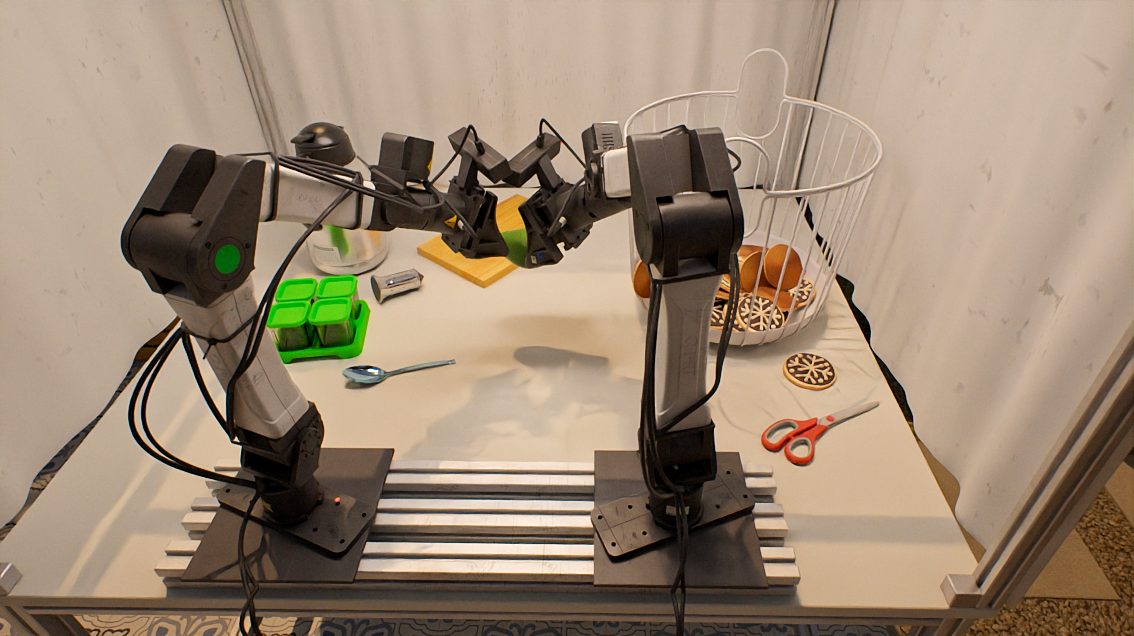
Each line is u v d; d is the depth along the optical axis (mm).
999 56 806
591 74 1459
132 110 1103
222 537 800
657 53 1429
